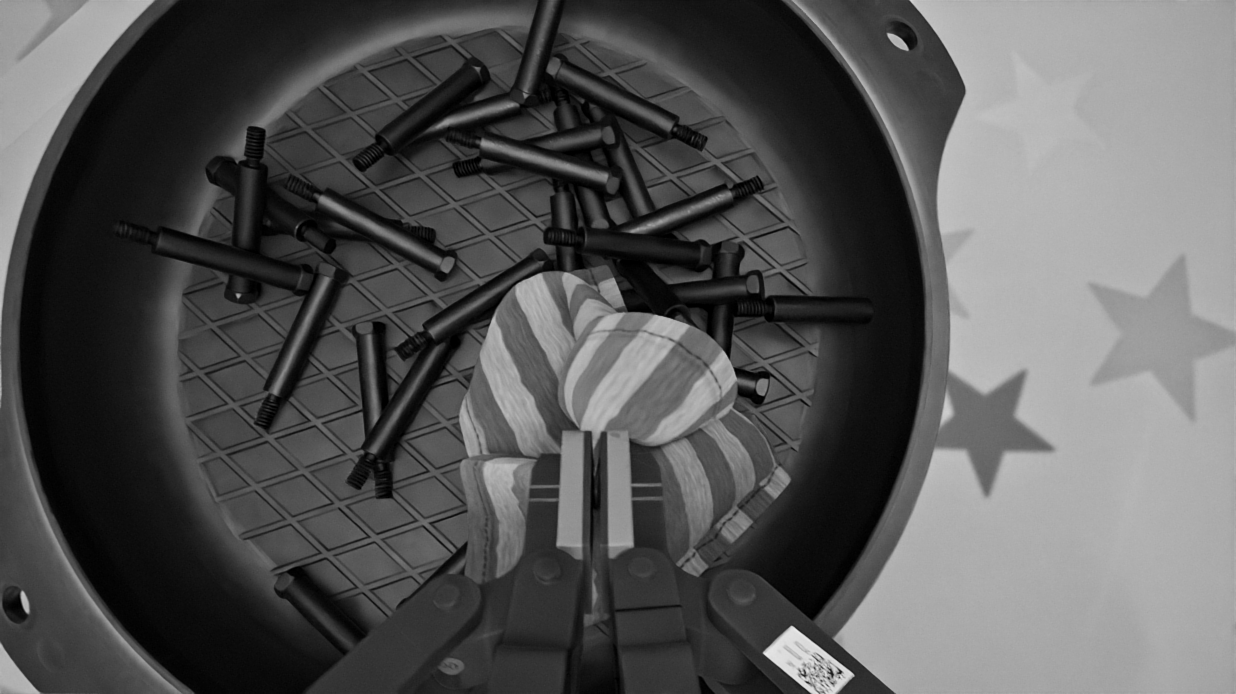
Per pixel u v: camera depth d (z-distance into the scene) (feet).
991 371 1.037
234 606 0.950
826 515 0.932
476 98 1.071
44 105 1.091
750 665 0.521
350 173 1.059
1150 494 1.016
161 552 0.928
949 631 0.997
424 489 1.007
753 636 0.486
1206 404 1.030
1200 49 1.089
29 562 0.844
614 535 0.552
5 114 1.089
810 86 0.954
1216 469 1.020
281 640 0.950
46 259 0.893
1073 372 1.036
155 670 0.811
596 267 1.009
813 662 0.471
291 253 1.046
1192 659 0.991
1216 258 1.053
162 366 1.022
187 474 1.005
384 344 1.031
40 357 0.883
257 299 1.039
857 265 0.984
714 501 0.848
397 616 0.498
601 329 0.765
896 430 0.878
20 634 0.861
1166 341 1.040
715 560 0.993
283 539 1.001
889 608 1.001
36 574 0.842
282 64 1.048
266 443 1.016
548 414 0.930
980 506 1.016
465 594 0.510
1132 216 1.061
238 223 0.963
